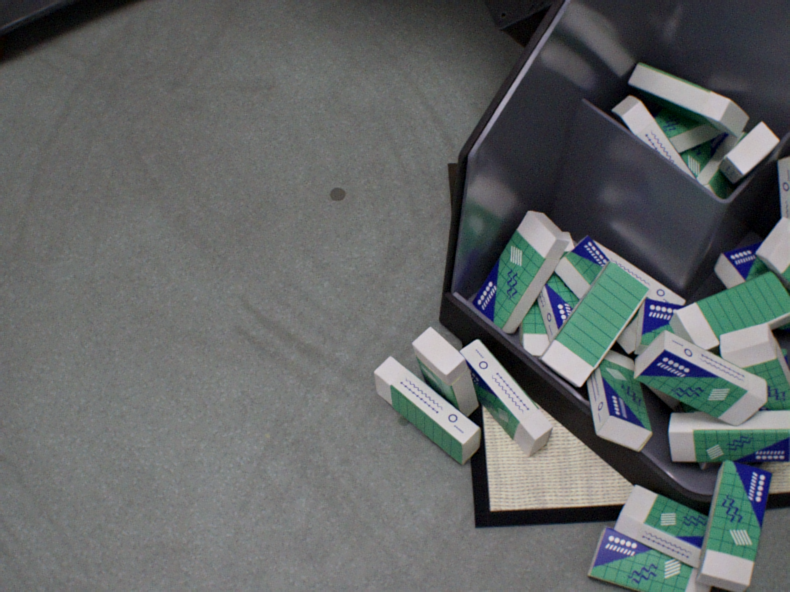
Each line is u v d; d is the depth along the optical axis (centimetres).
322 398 52.9
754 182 47.6
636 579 47.2
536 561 48.9
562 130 49.0
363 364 53.8
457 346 54.4
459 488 50.7
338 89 62.4
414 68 63.3
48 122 61.1
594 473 50.8
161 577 48.3
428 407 50.0
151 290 55.7
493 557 49.0
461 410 51.1
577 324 49.5
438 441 51.0
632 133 47.4
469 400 51.0
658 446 50.9
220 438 51.7
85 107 61.7
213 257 56.7
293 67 63.2
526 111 44.1
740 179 47.7
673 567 47.1
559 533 49.6
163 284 55.9
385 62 63.5
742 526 45.1
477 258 51.6
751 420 46.8
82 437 51.6
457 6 65.9
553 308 51.4
